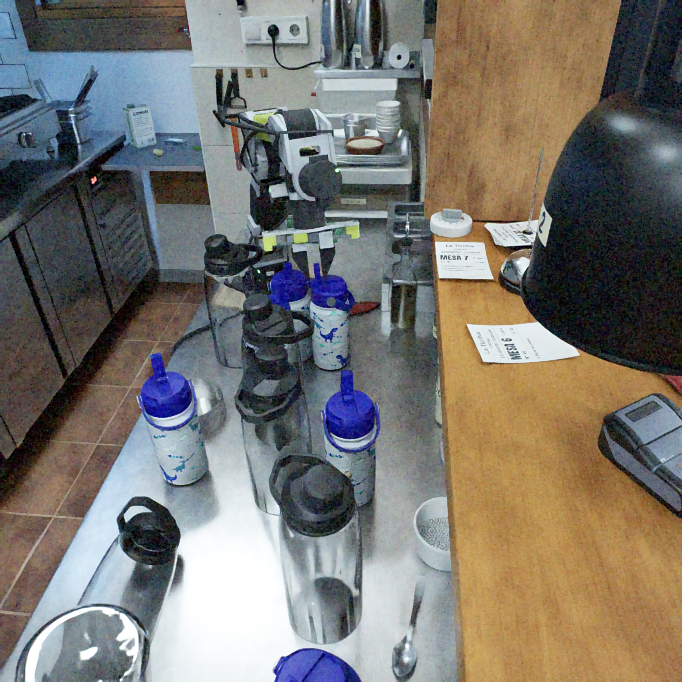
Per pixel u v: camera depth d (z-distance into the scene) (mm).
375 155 1639
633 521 516
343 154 1710
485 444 596
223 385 1067
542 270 463
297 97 2130
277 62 2047
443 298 828
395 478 881
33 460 2130
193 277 3144
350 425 744
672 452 539
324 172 867
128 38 2458
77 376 2526
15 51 2550
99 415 2321
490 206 1018
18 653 676
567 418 625
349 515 576
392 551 779
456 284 859
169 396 785
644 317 402
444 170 989
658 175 364
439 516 810
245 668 659
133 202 2750
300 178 891
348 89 1960
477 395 658
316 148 1761
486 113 928
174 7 2384
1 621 1632
